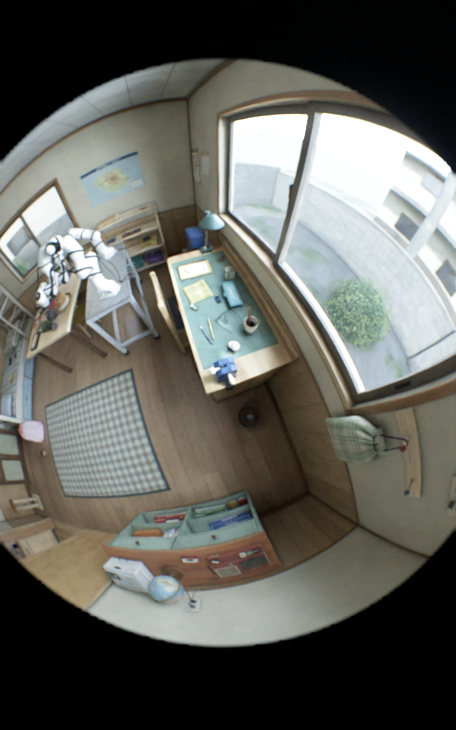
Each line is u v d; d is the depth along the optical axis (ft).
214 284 3.872
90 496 3.463
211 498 3.953
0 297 3.004
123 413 4.937
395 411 1.109
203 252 4.332
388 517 0.751
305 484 4.018
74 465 3.900
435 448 0.463
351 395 1.970
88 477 3.808
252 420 4.857
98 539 2.185
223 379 2.893
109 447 4.419
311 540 1.731
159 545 1.705
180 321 4.440
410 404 0.885
